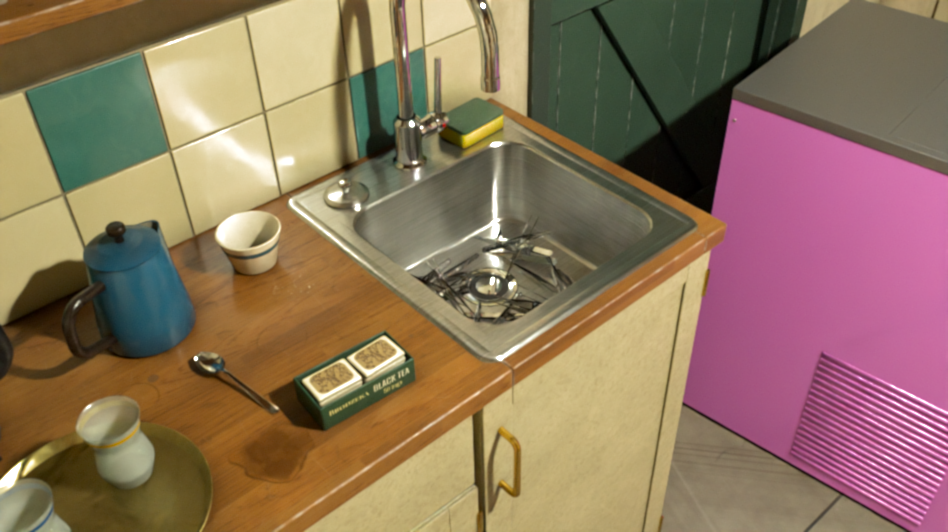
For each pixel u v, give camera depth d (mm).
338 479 955
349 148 1395
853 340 1760
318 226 1286
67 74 1050
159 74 1124
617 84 1951
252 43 1192
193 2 1121
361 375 1026
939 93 1622
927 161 1478
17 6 827
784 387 1945
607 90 1937
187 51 1135
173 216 1238
